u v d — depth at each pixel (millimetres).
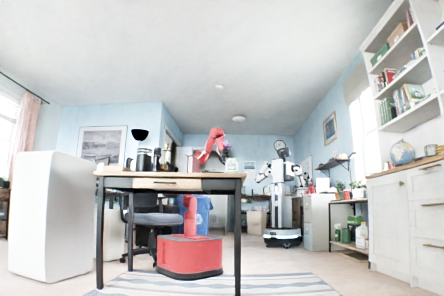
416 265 1326
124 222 2347
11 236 1380
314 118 4867
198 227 3573
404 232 1476
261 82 3866
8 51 2610
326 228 3058
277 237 3387
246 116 5347
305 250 3159
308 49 2959
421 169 1291
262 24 2545
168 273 1836
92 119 4493
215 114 5242
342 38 2685
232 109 4972
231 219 6213
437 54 1374
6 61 2816
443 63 1362
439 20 1436
